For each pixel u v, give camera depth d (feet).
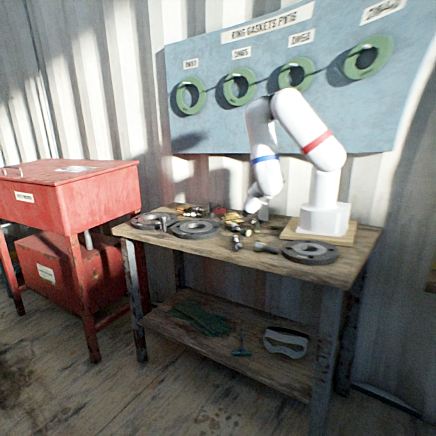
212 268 5.521
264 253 3.361
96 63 5.790
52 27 6.139
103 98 5.969
